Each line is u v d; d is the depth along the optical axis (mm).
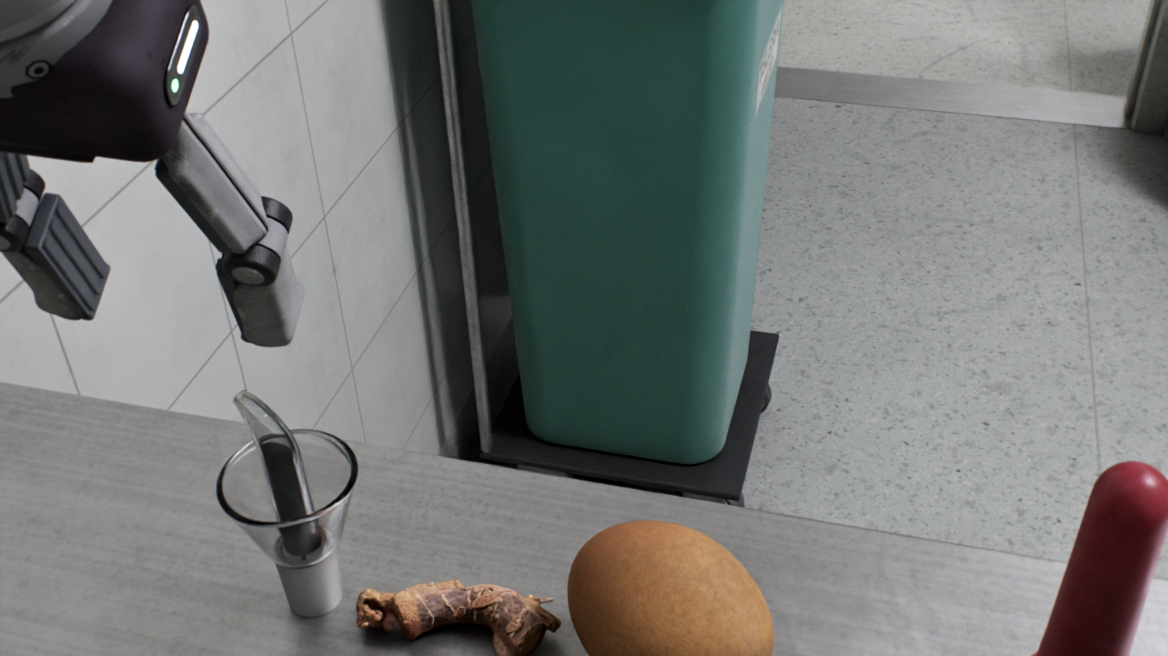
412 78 1468
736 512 520
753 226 1607
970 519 1745
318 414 1343
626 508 524
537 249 1516
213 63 1050
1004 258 2252
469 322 1582
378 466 549
